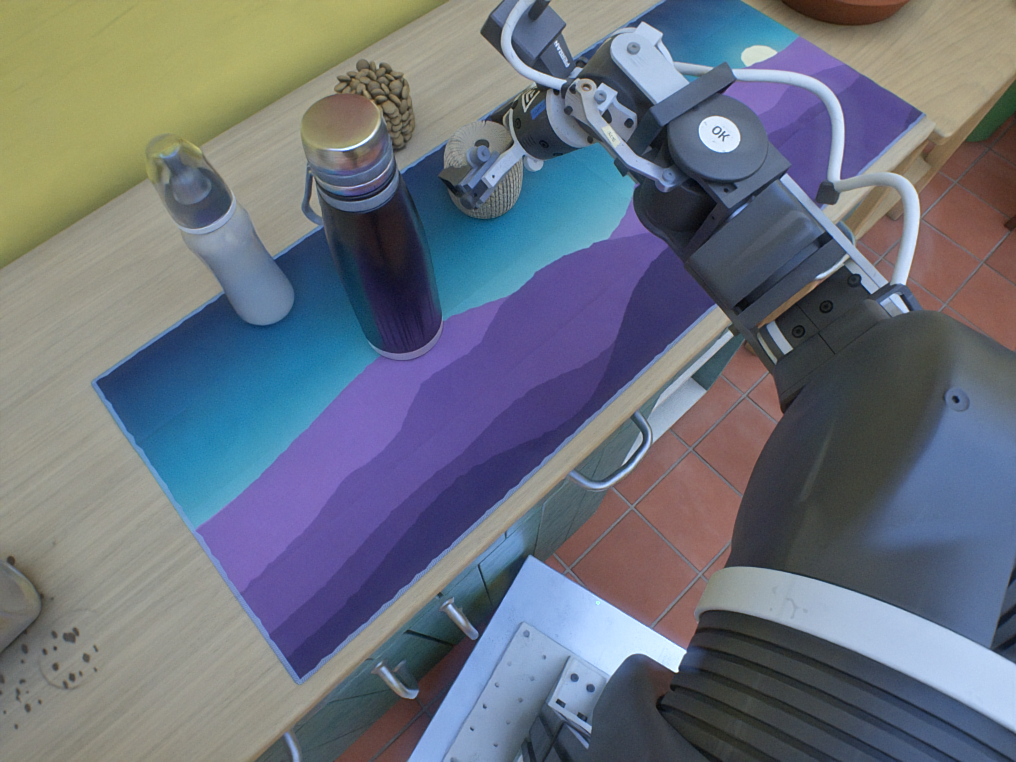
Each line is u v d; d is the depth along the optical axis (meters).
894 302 0.344
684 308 0.583
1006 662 0.128
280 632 0.468
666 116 0.367
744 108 0.377
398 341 0.521
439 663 1.246
